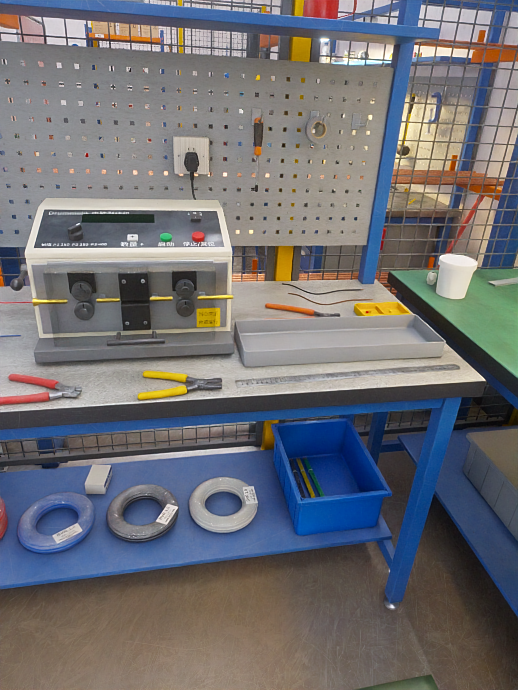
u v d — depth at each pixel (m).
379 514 1.472
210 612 1.401
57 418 0.894
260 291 1.421
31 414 0.880
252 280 2.100
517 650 1.351
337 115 1.279
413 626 1.396
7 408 0.874
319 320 1.190
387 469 1.965
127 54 1.130
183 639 1.330
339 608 1.432
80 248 0.968
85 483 1.533
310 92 1.241
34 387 0.935
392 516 1.751
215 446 1.861
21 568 1.307
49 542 1.333
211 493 1.552
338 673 1.274
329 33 1.059
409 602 1.461
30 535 1.348
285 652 1.313
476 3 1.411
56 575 1.295
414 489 1.245
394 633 1.375
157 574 1.498
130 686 1.221
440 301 1.373
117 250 0.976
